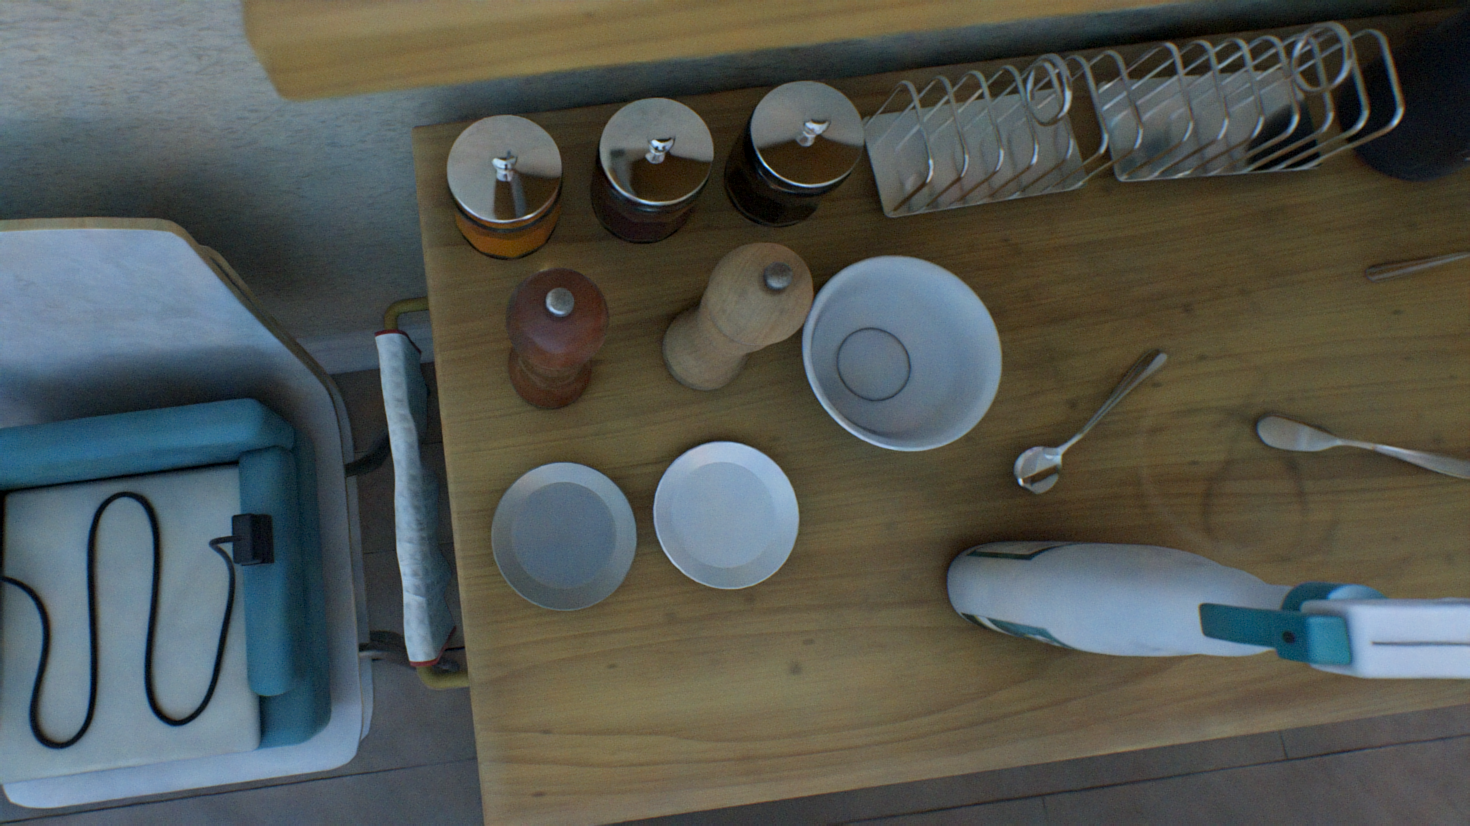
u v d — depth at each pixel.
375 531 1.395
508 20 0.139
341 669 0.860
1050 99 0.599
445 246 0.588
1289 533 0.556
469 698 1.348
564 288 0.398
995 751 0.530
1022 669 0.539
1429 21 0.625
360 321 1.214
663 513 0.546
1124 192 0.599
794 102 0.525
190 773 0.847
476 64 0.150
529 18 0.139
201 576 0.774
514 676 0.536
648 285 0.584
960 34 0.629
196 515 0.787
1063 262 0.589
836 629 0.542
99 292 0.633
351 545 0.955
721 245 0.589
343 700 0.855
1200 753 1.341
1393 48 0.590
